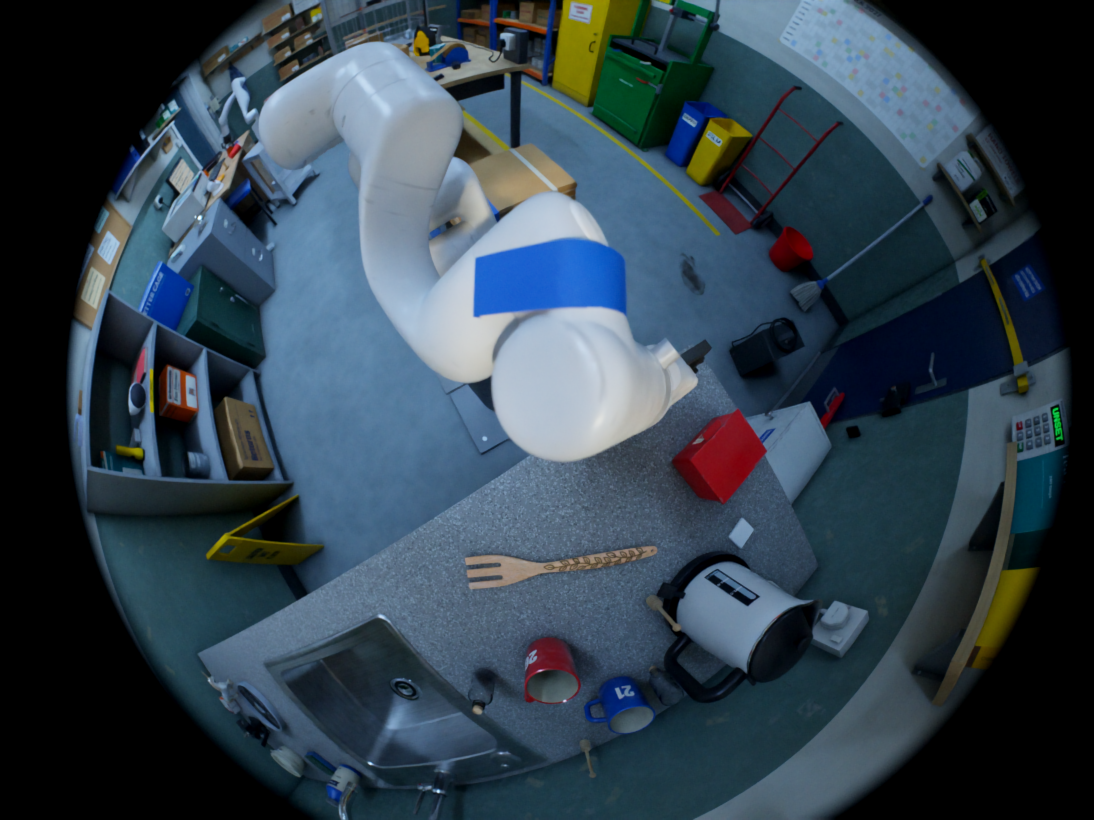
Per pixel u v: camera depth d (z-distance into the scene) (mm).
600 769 267
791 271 1843
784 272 1825
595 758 302
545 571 418
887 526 381
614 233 1674
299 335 1314
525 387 140
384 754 278
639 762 257
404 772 235
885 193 901
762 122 1317
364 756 235
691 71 1228
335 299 1387
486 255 148
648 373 166
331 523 1141
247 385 1111
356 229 1499
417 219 192
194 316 654
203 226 639
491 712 343
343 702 359
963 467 253
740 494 489
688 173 1911
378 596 377
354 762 206
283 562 927
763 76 1004
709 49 1094
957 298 539
